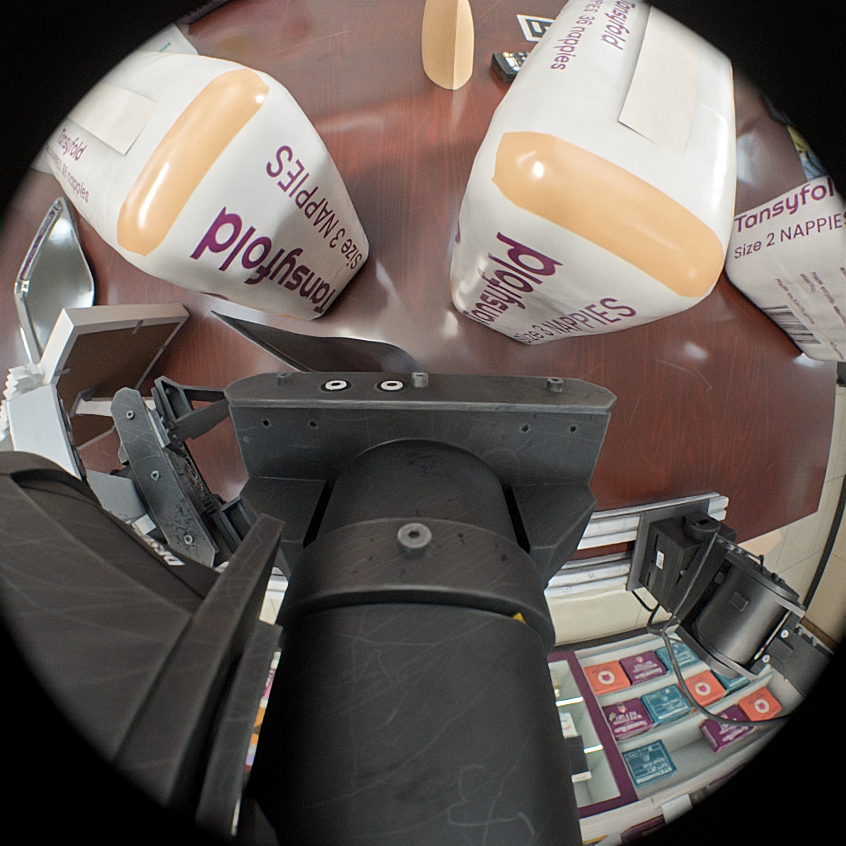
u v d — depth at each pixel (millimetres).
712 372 320
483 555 56
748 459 335
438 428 91
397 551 53
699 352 317
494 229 112
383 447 91
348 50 265
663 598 270
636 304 112
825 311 187
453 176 298
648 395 328
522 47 258
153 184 83
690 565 244
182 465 163
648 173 76
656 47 59
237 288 169
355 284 319
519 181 88
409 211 306
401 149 294
